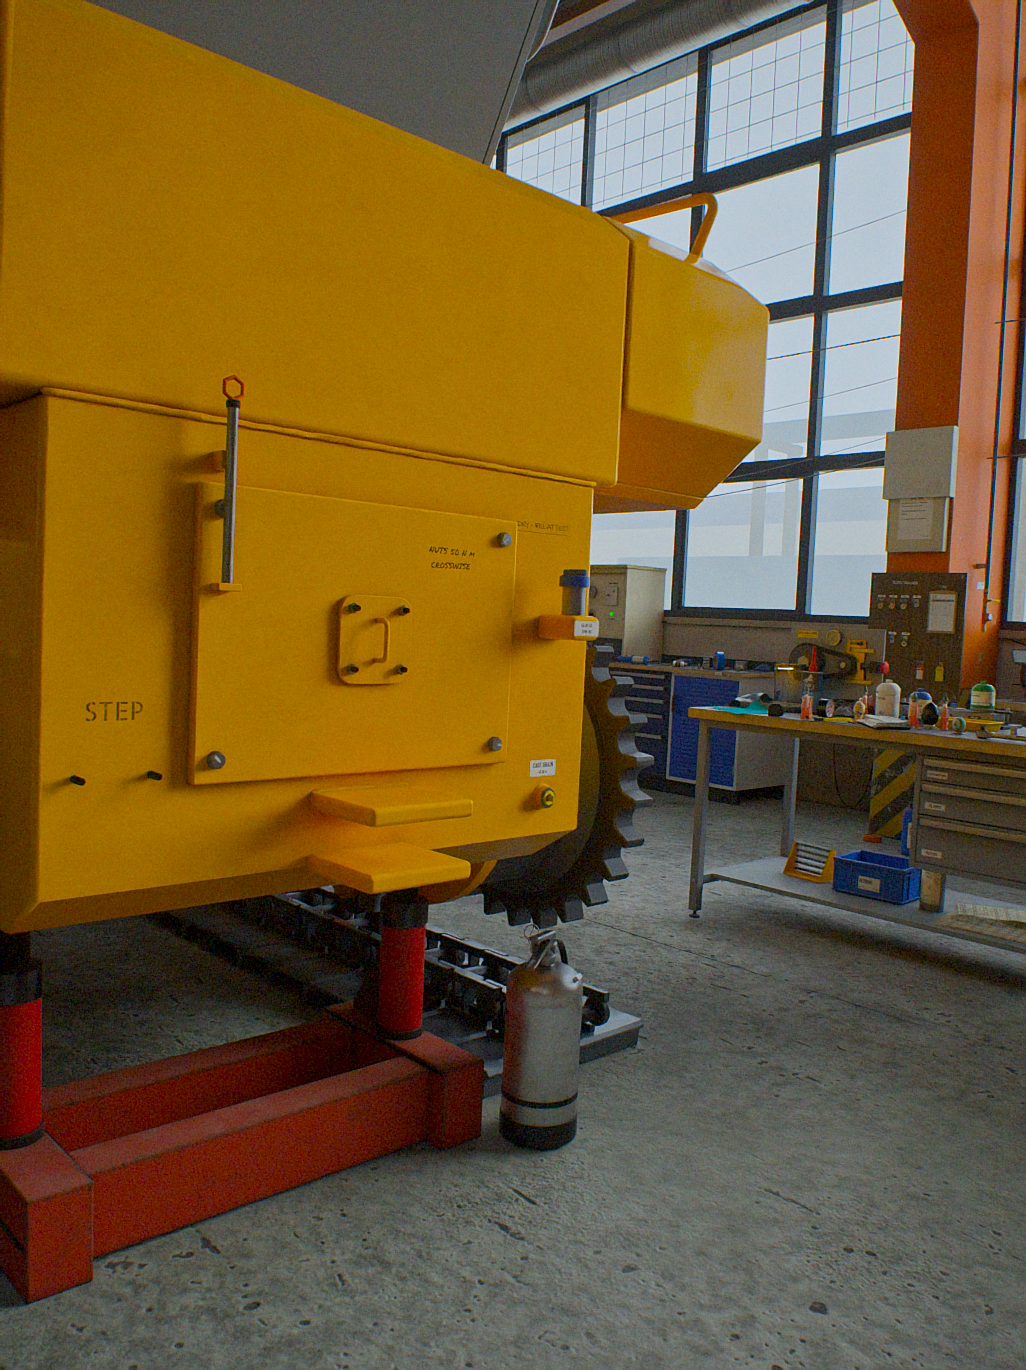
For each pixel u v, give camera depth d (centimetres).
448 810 185.2
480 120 267.0
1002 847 357.4
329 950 356.9
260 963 364.6
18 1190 182.7
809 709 415.3
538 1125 245.1
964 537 632.7
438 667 203.2
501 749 215.8
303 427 182.2
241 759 176.5
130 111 157.4
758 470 806.4
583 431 227.5
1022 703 596.0
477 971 318.9
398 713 197.6
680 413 248.7
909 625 637.9
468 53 255.6
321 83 239.1
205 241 167.2
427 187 195.2
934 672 626.8
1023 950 362.5
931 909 407.0
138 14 210.5
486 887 308.7
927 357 629.4
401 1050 253.4
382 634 192.5
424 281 196.4
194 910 399.5
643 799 270.2
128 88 156.9
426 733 202.5
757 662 803.8
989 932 379.3
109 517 160.5
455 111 261.7
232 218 169.9
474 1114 249.0
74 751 159.6
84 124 153.0
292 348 179.2
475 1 249.7
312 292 180.9
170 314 164.3
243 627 174.9
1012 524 669.7
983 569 653.5
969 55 606.8
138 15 210.6
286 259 177.0
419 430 198.4
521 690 221.0
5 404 165.2
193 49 170.4
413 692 199.6
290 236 177.2
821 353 768.8
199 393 168.6
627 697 809.7
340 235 183.6
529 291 214.1
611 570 851.0
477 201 203.3
